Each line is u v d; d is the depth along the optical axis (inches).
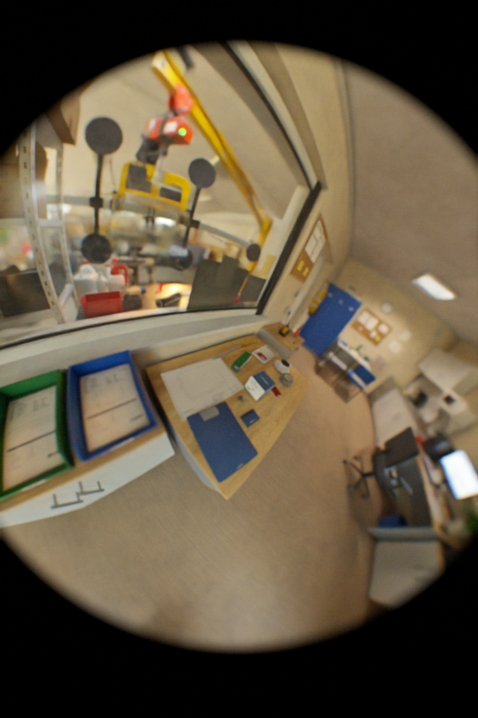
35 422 6.13
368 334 100.71
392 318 82.02
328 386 96.21
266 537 20.73
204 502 25.87
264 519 25.19
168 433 38.33
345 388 104.24
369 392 108.11
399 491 30.48
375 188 20.86
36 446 4.91
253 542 19.22
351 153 14.20
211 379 29.94
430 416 42.39
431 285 36.23
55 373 10.05
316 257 47.77
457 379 29.93
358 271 92.65
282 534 21.74
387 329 86.94
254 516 25.57
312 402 75.63
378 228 38.29
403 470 31.40
